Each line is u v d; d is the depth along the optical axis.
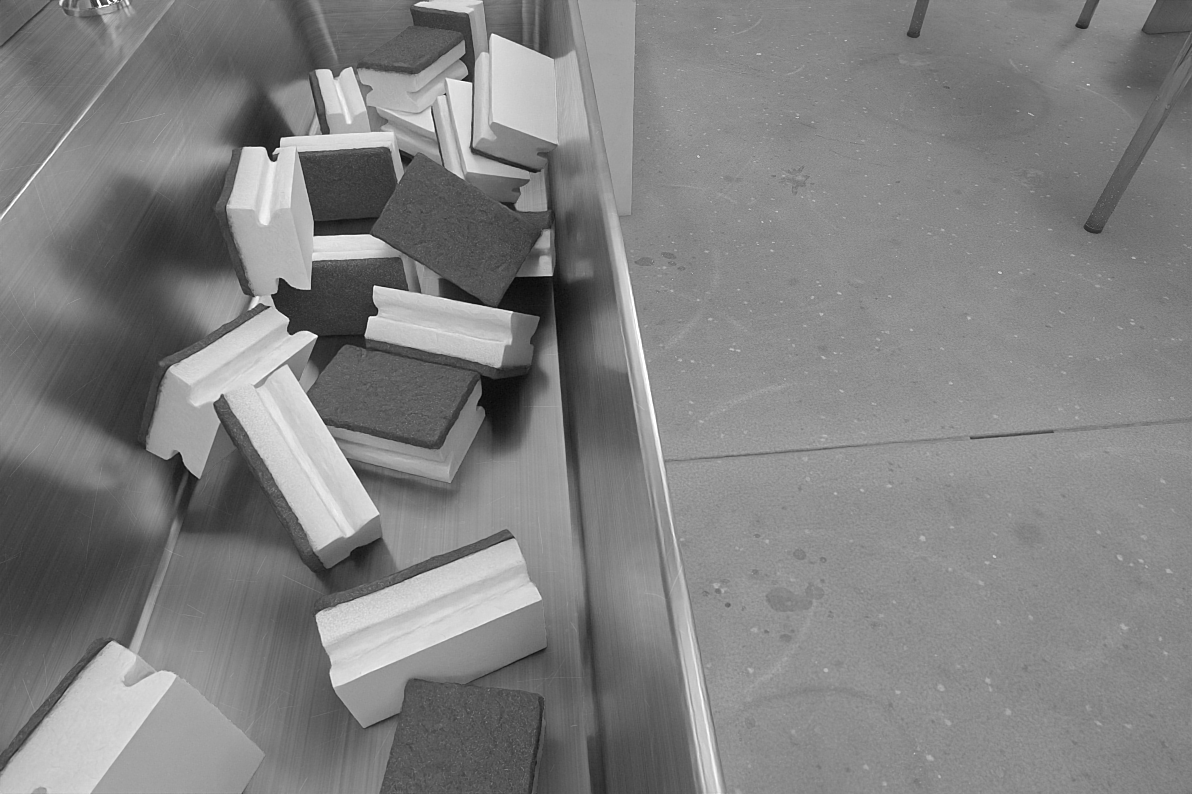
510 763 0.324
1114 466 1.322
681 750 0.200
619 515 0.305
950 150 2.064
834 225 1.831
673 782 0.209
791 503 1.279
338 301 0.550
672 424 1.403
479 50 0.801
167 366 0.411
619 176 1.789
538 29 0.852
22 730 0.281
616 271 0.322
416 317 0.507
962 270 1.704
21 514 0.349
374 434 0.459
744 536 1.235
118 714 0.284
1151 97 2.257
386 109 0.733
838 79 2.370
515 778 0.320
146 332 0.464
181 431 0.428
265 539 0.452
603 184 0.369
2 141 0.413
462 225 0.516
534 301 0.600
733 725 1.031
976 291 1.653
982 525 1.243
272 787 0.358
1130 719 1.029
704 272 1.713
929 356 1.516
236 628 0.413
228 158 0.604
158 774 0.297
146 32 0.514
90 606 0.384
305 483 0.391
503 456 0.493
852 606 1.148
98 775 0.269
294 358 0.480
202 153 0.564
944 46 2.526
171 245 0.505
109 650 0.301
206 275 0.544
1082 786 0.972
